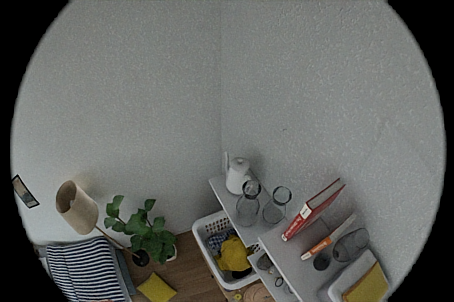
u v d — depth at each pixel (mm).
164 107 979
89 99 692
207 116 1163
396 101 213
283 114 626
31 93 357
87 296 714
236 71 830
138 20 570
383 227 287
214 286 1550
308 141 547
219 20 760
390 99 229
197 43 811
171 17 644
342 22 252
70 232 1142
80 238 1279
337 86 370
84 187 988
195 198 1693
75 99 632
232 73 873
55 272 636
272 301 764
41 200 732
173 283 1530
